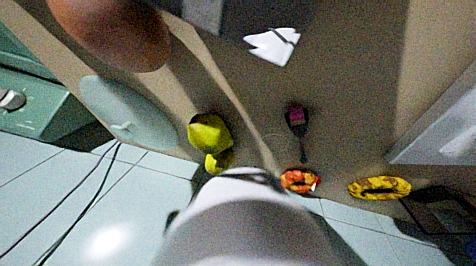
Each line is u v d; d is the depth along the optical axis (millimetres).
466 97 109
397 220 382
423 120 141
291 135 208
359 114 158
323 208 357
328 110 162
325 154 226
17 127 256
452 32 95
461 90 111
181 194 303
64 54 178
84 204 252
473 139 131
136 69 111
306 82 142
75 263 199
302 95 154
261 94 164
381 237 334
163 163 350
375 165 221
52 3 73
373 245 315
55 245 208
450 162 164
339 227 329
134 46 93
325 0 96
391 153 185
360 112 155
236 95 172
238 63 141
